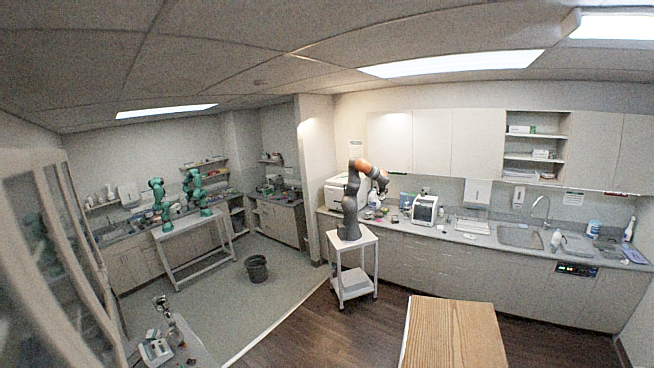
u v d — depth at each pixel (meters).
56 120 1.185
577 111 1.260
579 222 1.597
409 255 2.313
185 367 0.897
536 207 1.868
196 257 3.373
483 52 0.972
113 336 0.466
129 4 0.350
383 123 2.392
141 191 2.994
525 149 1.828
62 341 0.198
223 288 2.737
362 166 2.002
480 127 1.809
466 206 2.352
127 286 2.405
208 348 1.816
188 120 3.549
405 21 0.675
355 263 2.822
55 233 0.361
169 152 3.335
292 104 3.557
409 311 1.385
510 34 0.690
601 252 1.225
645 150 0.951
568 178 1.413
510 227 1.960
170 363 0.905
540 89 1.608
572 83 1.407
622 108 1.162
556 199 1.723
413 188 2.709
